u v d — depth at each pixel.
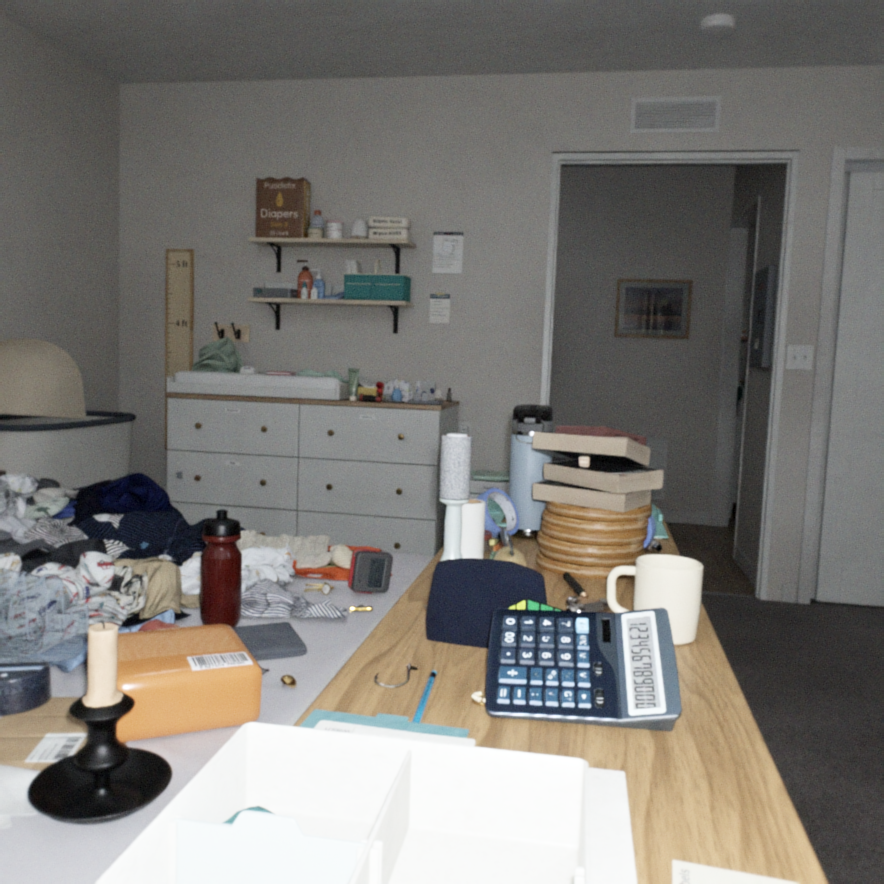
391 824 0.536
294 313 4.279
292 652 1.383
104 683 0.890
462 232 4.088
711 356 5.740
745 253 5.628
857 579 3.905
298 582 1.840
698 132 3.852
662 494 5.872
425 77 4.057
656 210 5.724
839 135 3.746
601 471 1.349
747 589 4.158
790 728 2.553
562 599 1.214
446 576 1.001
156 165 4.346
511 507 1.607
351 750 0.605
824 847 1.919
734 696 0.876
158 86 4.308
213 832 0.497
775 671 3.034
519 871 0.555
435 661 0.946
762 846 0.602
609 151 3.936
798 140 3.778
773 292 4.114
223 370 3.948
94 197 4.183
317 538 2.193
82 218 4.096
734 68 3.799
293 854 0.490
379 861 0.485
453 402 3.975
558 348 5.924
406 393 3.871
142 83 4.322
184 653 1.131
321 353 4.270
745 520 4.576
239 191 4.277
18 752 1.019
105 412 3.912
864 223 3.770
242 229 4.291
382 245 4.071
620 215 5.770
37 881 0.783
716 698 0.869
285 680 1.248
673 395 5.808
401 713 0.804
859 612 3.827
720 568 4.577
